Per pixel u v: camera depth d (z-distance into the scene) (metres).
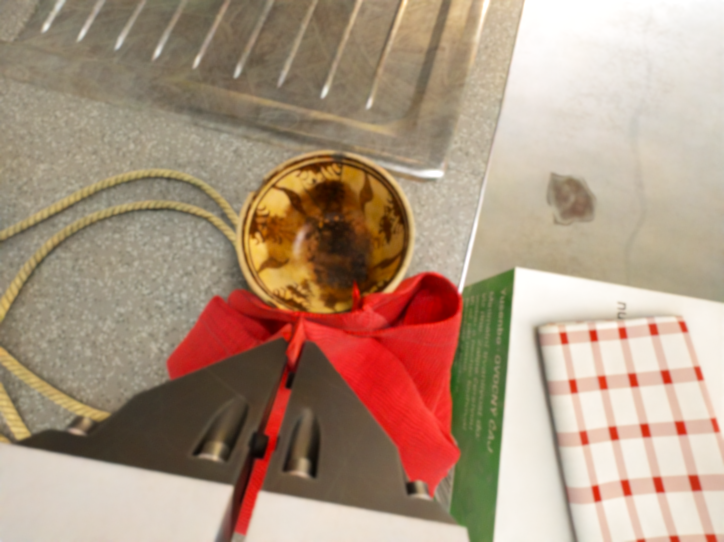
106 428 0.059
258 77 0.277
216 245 0.237
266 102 0.265
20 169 0.259
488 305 0.390
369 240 0.221
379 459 0.070
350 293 0.205
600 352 0.299
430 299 0.206
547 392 0.303
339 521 0.053
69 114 0.270
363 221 0.222
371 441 0.075
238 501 0.068
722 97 1.203
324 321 0.143
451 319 0.175
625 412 0.288
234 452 0.062
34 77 0.276
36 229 0.245
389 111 0.264
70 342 0.224
